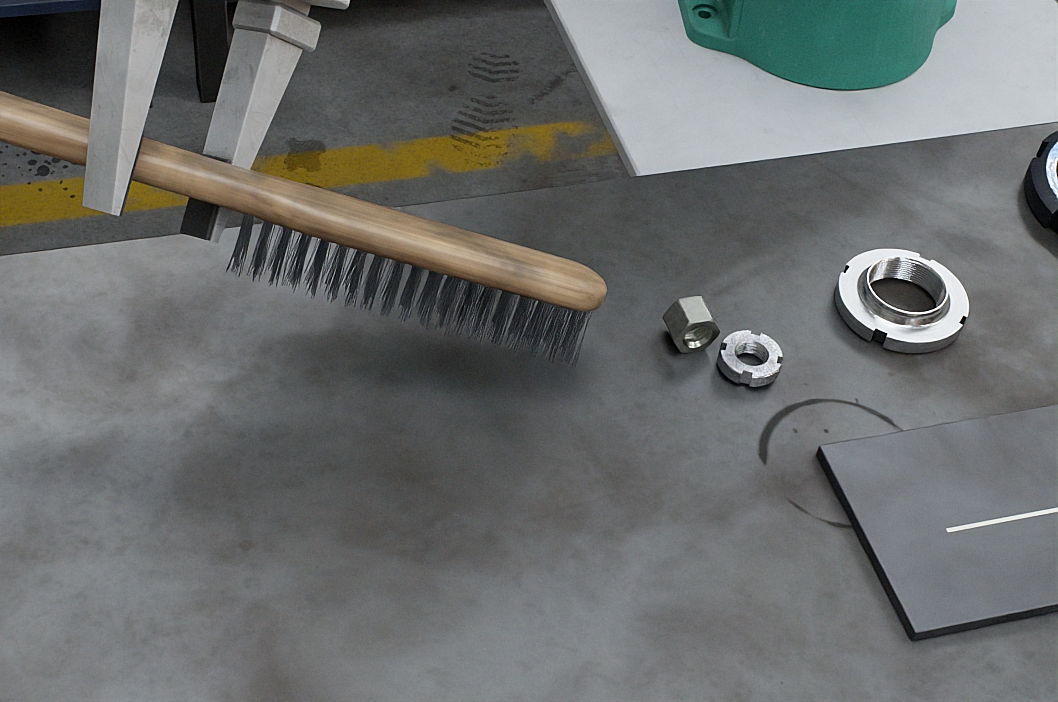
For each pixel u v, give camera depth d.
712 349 0.680
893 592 0.598
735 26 1.000
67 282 0.673
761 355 0.675
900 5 0.972
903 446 0.645
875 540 0.613
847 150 0.777
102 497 0.601
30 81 2.052
